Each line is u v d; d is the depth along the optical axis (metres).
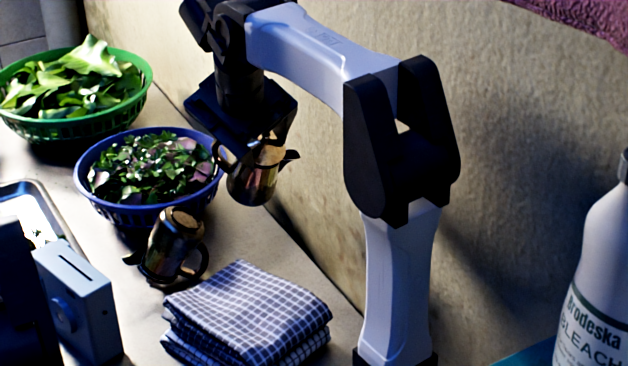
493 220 0.922
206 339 1.109
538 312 0.898
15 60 2.370
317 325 1.139
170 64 1.739
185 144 1.445
